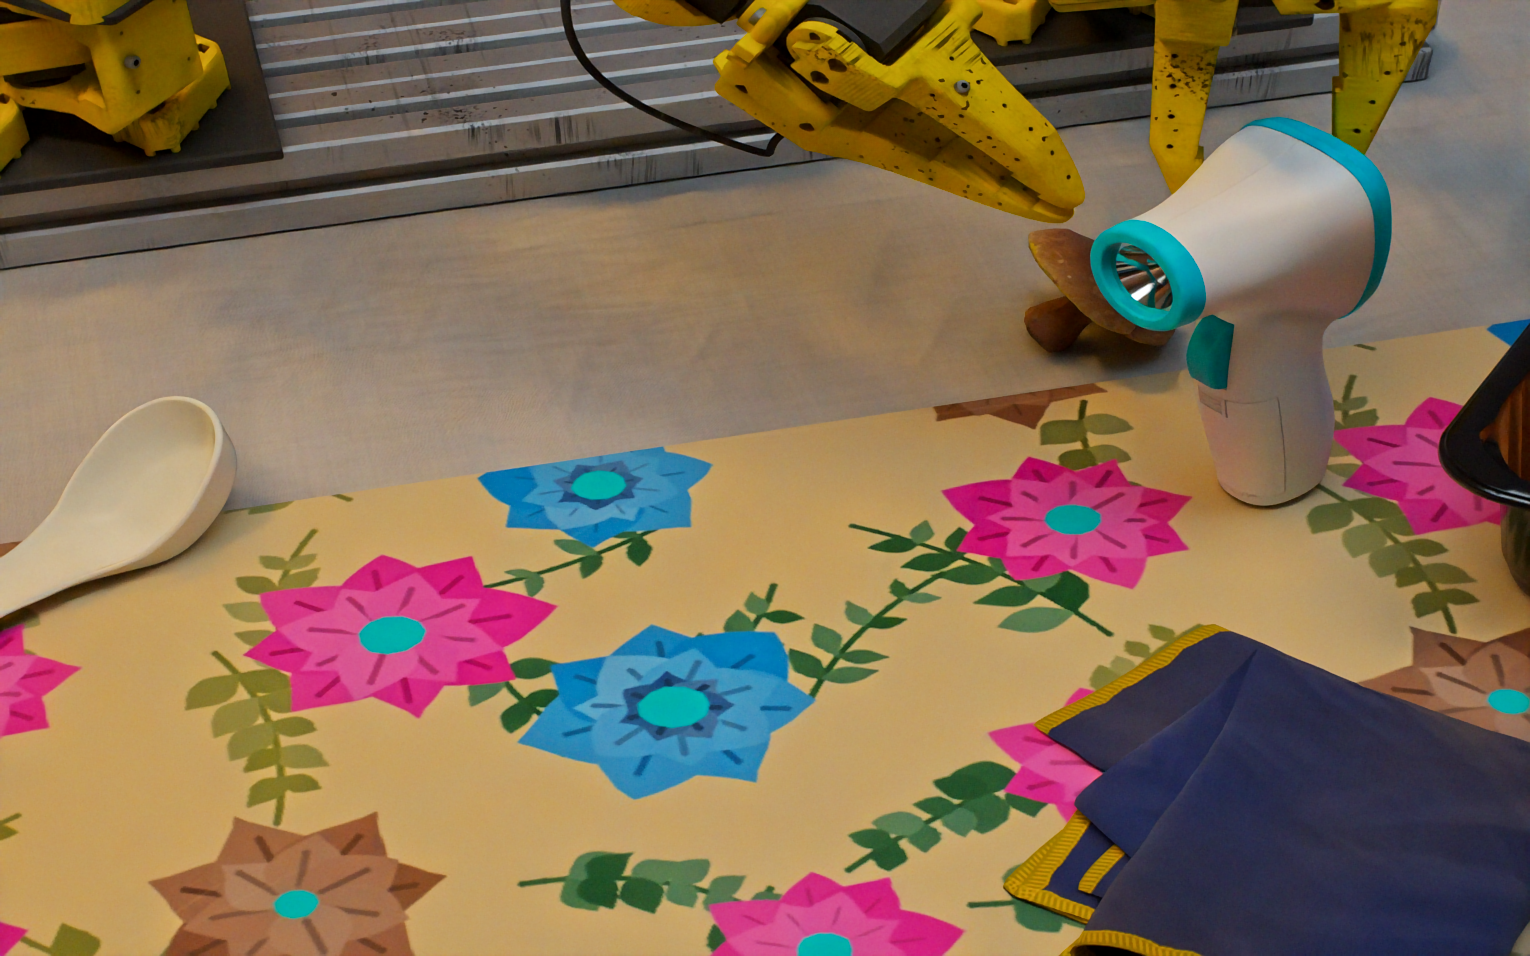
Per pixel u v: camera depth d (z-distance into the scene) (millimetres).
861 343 869
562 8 733
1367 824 664
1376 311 873
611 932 668
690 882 681
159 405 795
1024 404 838
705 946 664
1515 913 646
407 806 706
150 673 752
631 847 691
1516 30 1018
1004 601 764
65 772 721
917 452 820
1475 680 730
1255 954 636
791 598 768
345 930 672
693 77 937
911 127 746
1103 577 770
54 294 908
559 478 816
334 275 912
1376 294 881
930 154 745
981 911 670
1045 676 738
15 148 895
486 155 935
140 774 719
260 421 846
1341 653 741
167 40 861
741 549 786
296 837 699
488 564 785
